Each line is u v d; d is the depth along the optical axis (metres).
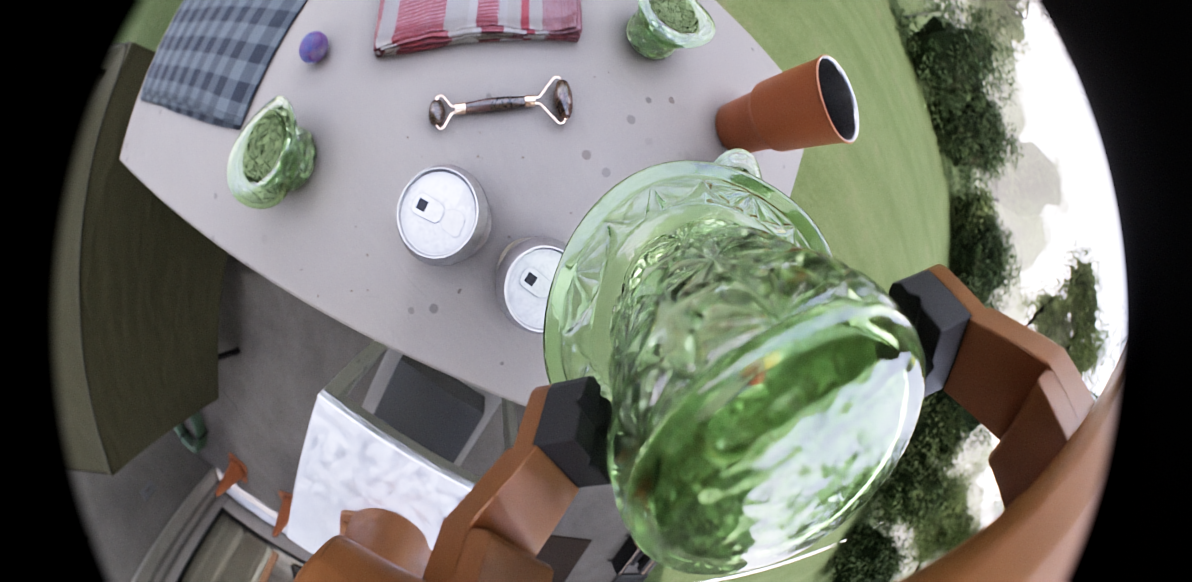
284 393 0.836
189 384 0.388
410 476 0.374
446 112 0.254
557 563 1.400
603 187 0.319
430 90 0.242
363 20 0.189
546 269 0.204
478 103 0.249
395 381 0.686
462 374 0.320
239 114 0.154
